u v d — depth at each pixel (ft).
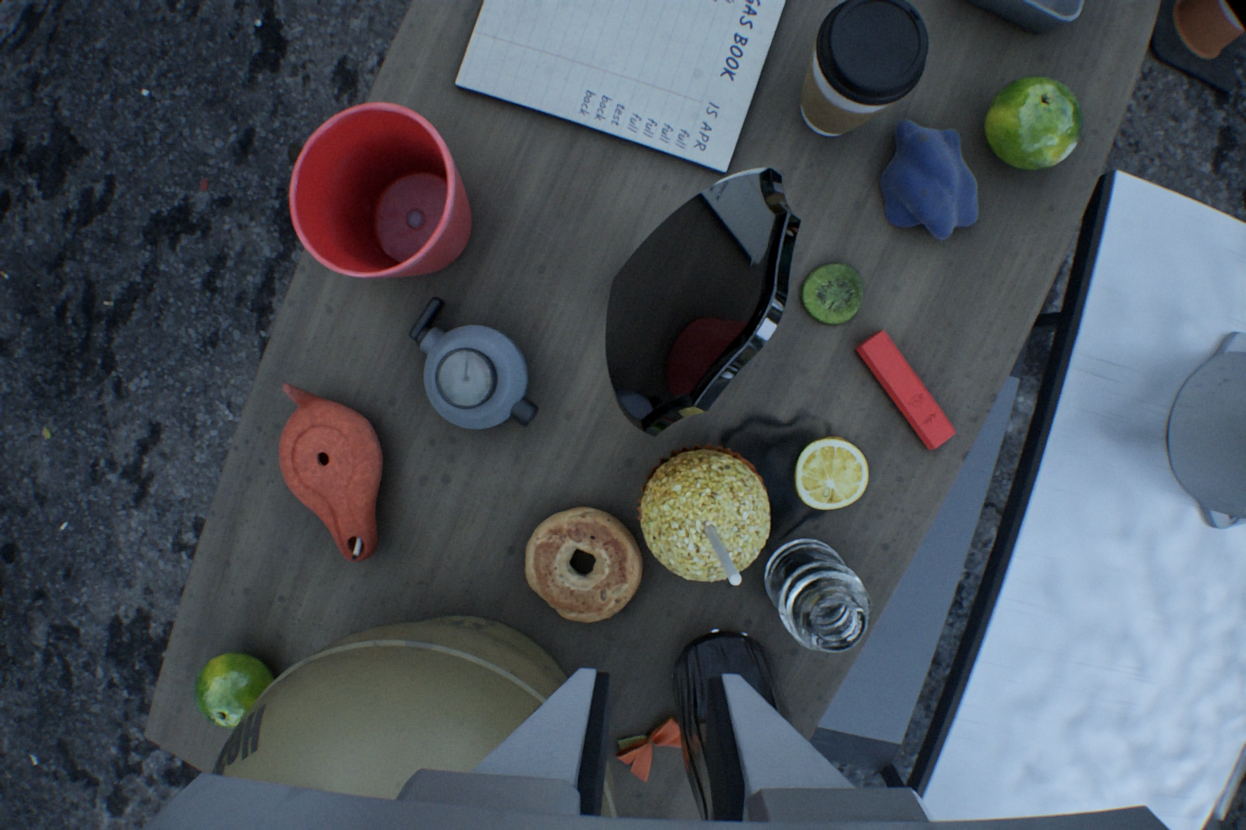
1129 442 1.784
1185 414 1.717
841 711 4.035
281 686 1.181
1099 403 1.777
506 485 1.623
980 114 1.449
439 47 1.508
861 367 1.536
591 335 1.567
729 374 1.004
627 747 1.657
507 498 1.627
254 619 1.712
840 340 1.532
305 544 1.676
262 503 1.670
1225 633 1.828
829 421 1.556
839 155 1.483
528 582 1.564
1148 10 1.381
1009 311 1.498
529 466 1.614
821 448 1.550
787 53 1.462
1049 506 1.821
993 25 1.420
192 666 1.744
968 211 1.419
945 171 1.374
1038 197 1.462
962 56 1.435
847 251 1.507
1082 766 1.907
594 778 0.226
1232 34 3.616
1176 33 4.052
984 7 1.396
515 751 0.231
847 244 1.505
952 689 1.982
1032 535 1.834
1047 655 1.872
